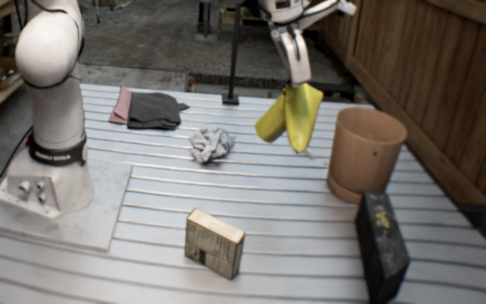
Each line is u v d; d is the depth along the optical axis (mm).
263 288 621
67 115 740
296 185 891
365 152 764
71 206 788
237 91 3442
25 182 782
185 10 5866
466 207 1229
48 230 738
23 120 2714
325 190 866
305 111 748
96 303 610
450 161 1855
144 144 1080
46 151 755
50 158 756
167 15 5559
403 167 928
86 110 1255
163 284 639
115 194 851
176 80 3422
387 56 2744
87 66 3706
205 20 4503
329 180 872
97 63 3782
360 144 768
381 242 597
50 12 692
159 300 607
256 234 752
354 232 729
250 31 4885
